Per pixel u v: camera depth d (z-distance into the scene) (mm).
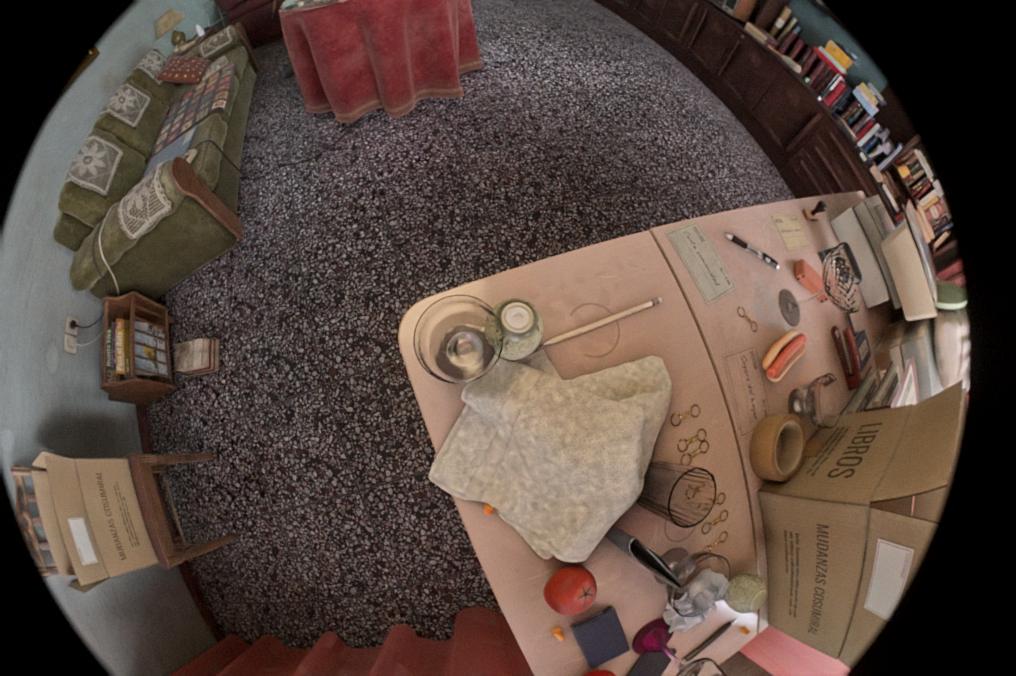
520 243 1258
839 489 212
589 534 309
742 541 345
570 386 361
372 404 1130
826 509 216
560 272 428
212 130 956
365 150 1369
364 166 1346
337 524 1038
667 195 1332
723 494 364
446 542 1033
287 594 960
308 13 719
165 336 1086
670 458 377
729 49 1153
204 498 1030
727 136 1480
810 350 408
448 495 1069
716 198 1346
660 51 1708
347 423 1115
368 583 991
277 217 1295
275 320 1192
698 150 1421
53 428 452
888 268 333
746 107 1379
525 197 1305
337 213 1291
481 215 1284
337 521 1040
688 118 1488
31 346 378
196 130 931
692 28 1294
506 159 1351
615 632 315
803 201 486
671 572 268
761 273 436
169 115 1006
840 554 173
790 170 1335
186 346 1055
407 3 805
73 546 235
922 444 102
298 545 1012
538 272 428
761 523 349
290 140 1408
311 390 1137
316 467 1080
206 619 833
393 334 1181
